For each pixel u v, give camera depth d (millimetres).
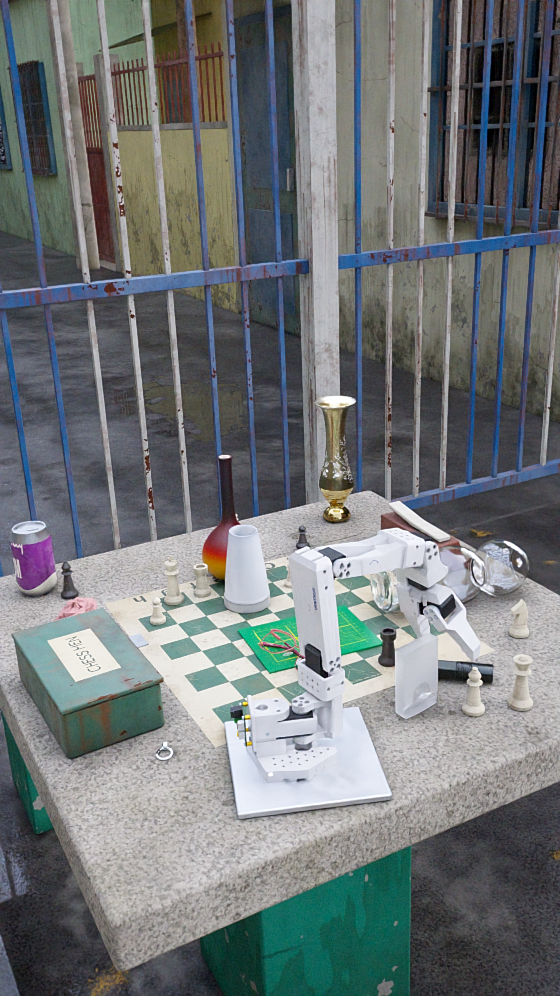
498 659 1327
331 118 2746
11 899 1910
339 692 1093
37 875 1967
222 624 1449
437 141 4984
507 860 1955
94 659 1225
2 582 1616
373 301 5910
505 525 3536
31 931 1833
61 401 2676
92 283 2605
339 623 1431
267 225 6805
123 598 1543
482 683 1272
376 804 1057
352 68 5600
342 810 1049
